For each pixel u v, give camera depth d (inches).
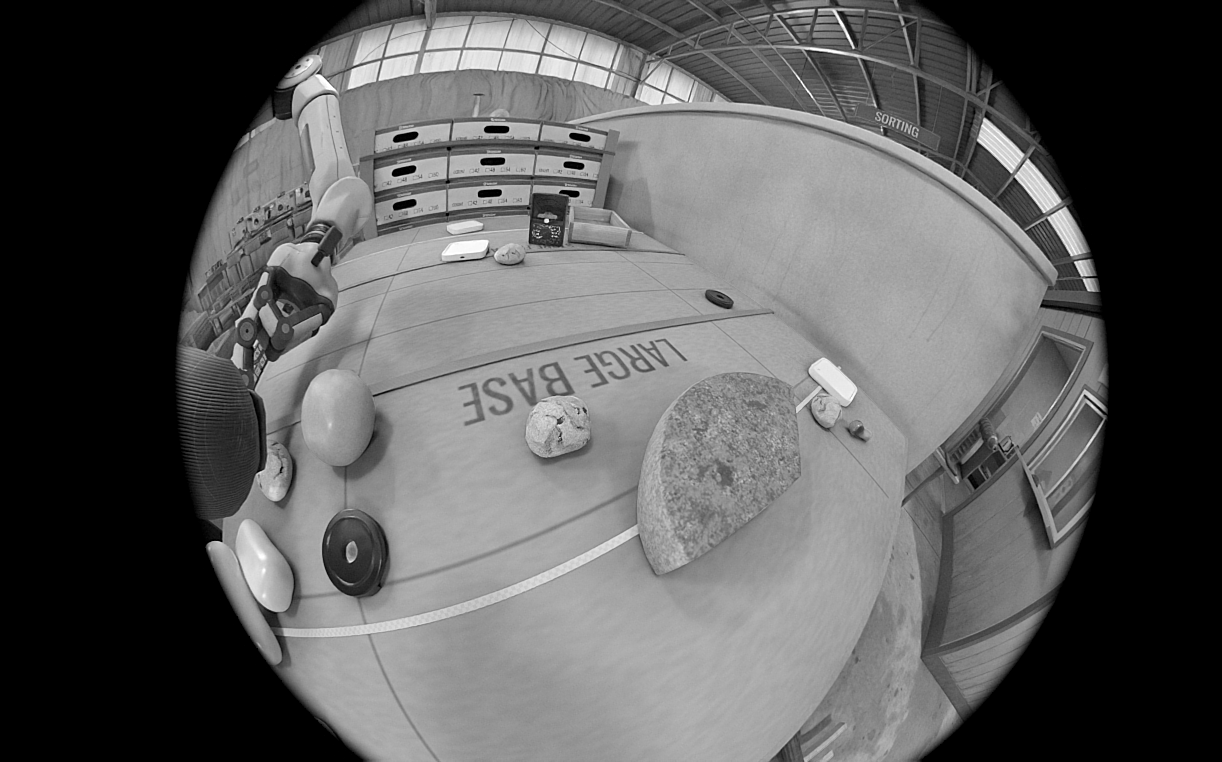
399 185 16.92
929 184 7.78
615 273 18.22
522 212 30.54
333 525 2.81
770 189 19.53
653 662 3.68
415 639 2.38
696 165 24.81
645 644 4.00
